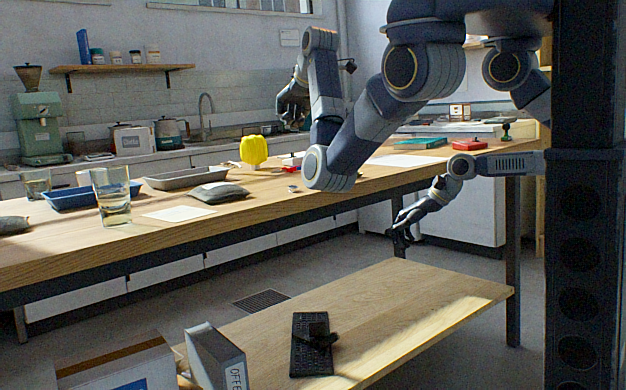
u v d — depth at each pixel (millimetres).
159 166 2891
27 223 1088
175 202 1199
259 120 3961
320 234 3886
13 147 2851
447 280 2183
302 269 3299
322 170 906
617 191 729
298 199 1155
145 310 2819
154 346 1158
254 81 3951
